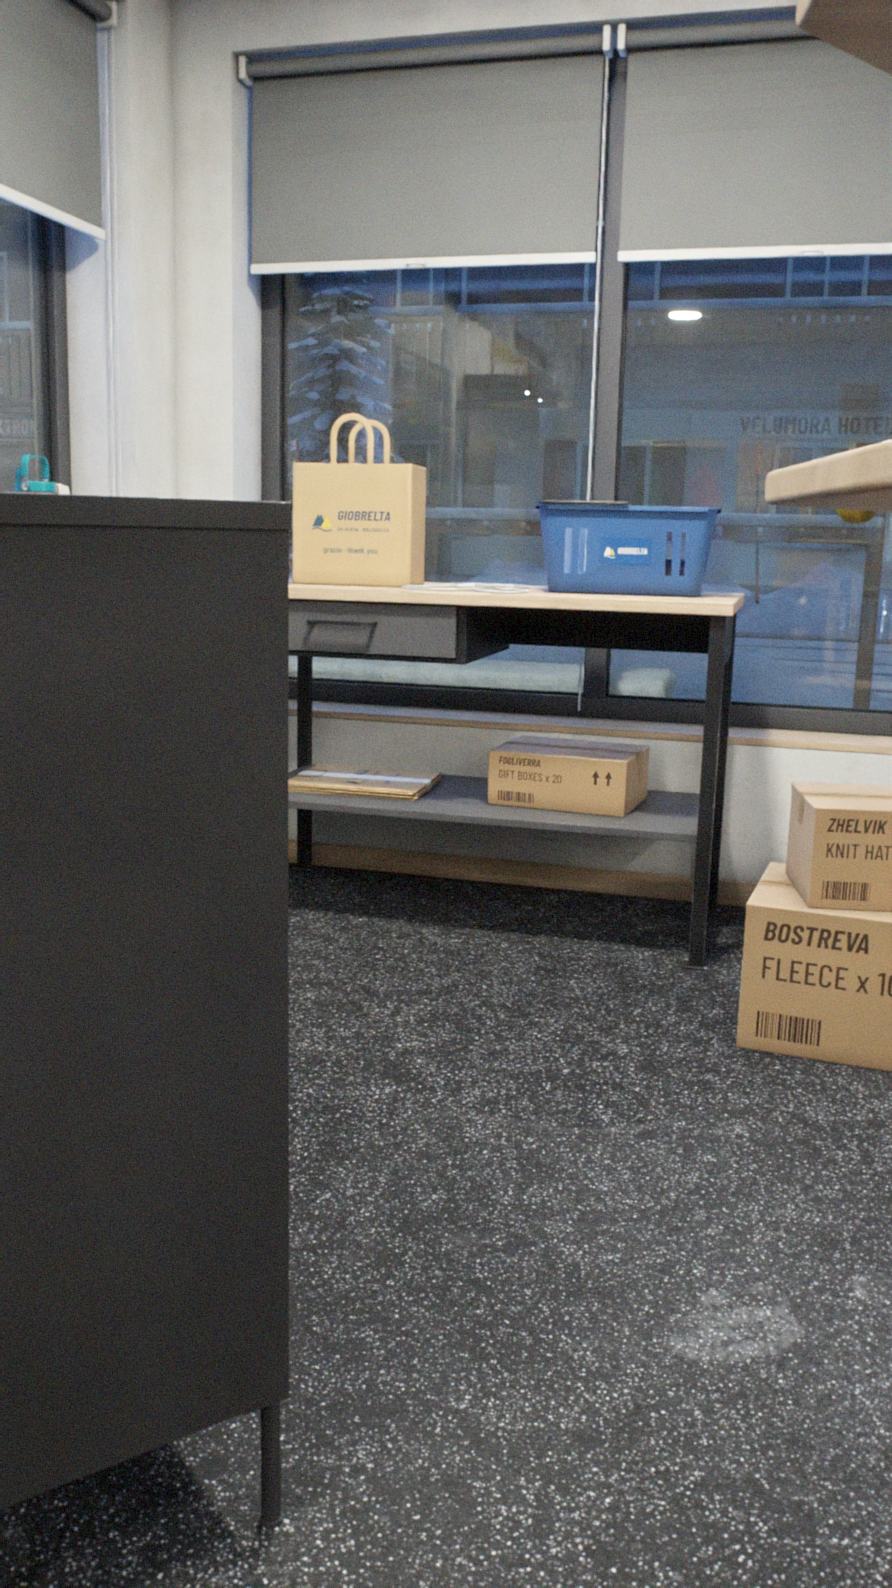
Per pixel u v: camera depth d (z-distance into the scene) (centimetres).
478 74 335.5
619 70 337.5
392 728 368.2
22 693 97.3
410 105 341.6
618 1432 141.5
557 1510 129.7
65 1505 128.6
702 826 291.1
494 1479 133.9
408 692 385.9
